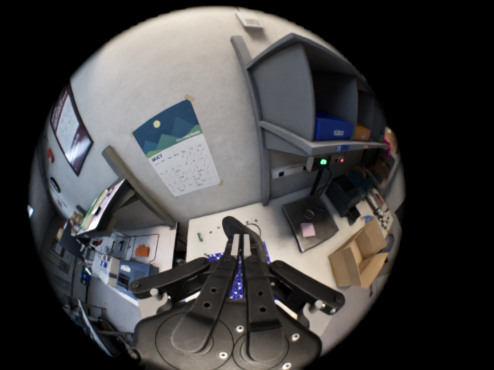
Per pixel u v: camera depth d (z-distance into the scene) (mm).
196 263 65
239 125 367
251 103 297
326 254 316
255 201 717
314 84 111
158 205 660
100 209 290
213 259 543
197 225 737
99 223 235
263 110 260
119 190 370
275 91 150
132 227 916
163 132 358
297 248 422
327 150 123
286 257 419
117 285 408
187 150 433
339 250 225
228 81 233
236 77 219
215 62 170
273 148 315
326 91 89
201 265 63
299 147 163
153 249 698
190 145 418
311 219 436
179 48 99
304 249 370
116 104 198
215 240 622
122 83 138
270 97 184
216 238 629
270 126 247
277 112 196
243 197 679
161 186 565
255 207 686
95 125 212
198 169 510
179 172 512
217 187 604
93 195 532
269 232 545
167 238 735
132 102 225
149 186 555
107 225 279
